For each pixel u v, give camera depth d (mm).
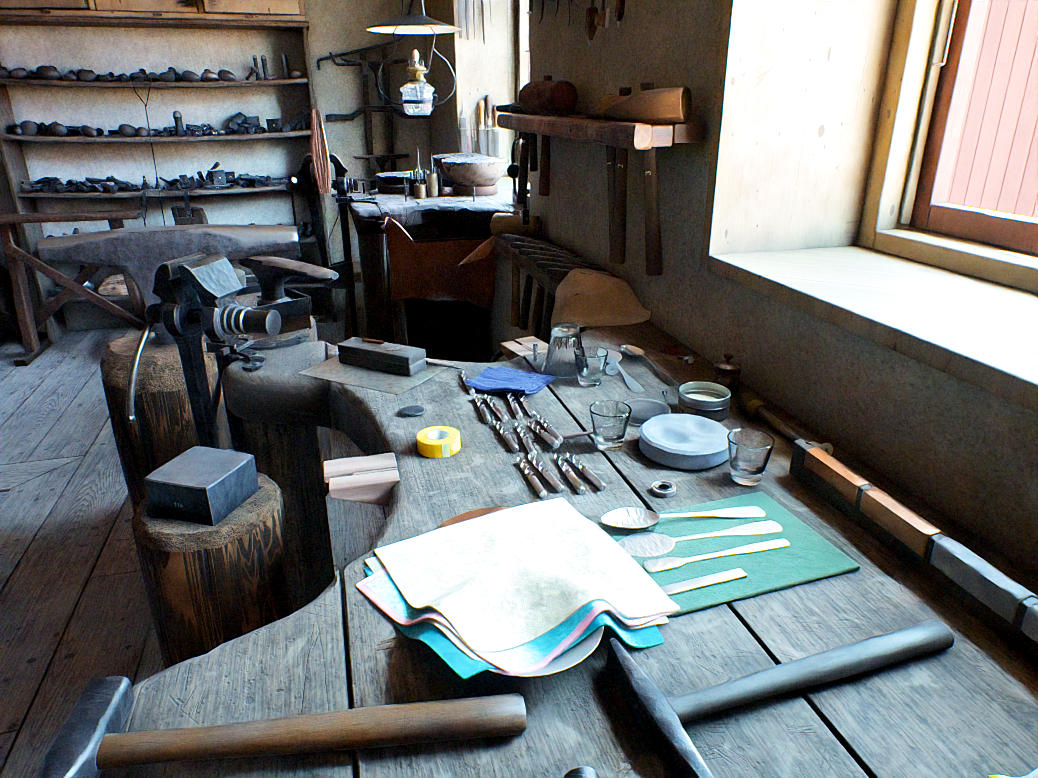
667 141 1315
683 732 546
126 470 1779
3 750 1520
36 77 3664
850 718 592
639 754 560
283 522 1156
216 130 3885
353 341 1382
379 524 2319
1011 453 786
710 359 1398
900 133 1300
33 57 3749
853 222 1398
